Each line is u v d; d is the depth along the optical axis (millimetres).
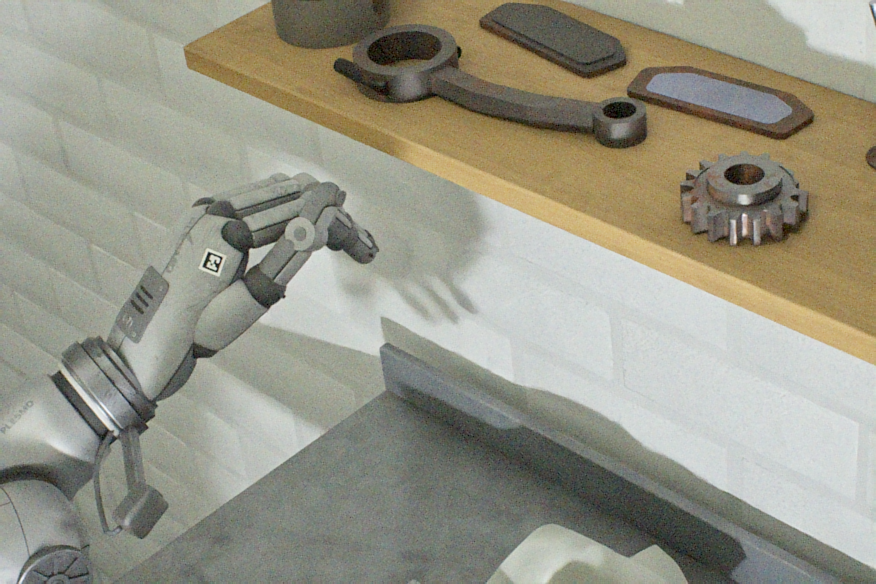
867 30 1113
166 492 2310
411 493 1558
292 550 1516
